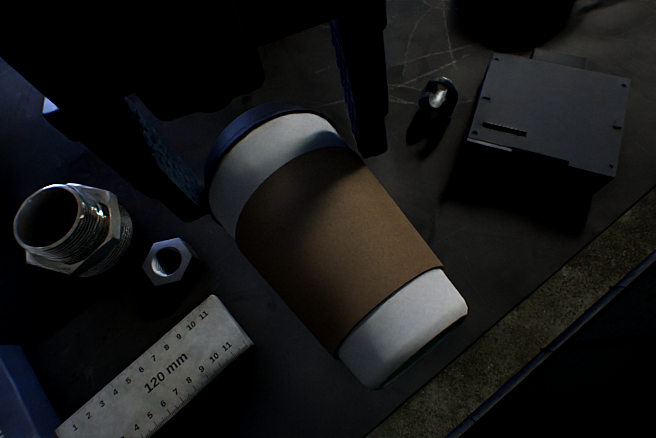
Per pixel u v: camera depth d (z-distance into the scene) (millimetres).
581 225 245
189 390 226
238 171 134
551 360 683
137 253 270
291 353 235
